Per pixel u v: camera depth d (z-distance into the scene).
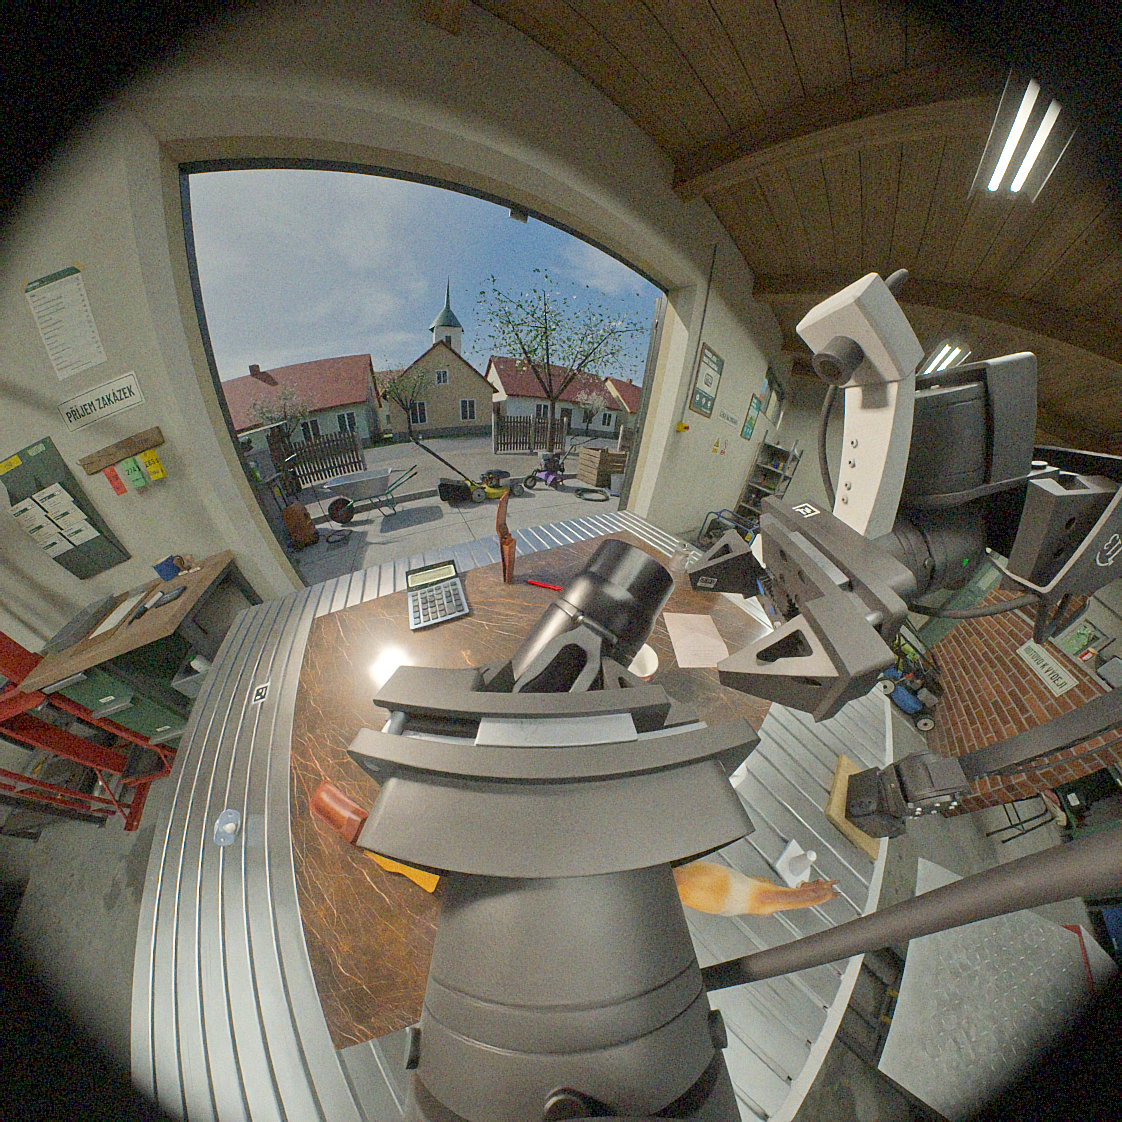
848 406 0.053
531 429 6.953
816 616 0.056
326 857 0.107
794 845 0.156
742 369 1.560
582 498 3.691
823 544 0.071
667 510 2.176
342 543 2.077
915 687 0.867
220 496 0.352
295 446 3.306
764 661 0.072
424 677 0.061
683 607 0.601
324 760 0.204
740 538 0.137
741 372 1.579
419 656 0.398
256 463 1.332
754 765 0.278
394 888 0.113
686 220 0.499
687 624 0.535
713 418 1.756
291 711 0.236
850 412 0.053
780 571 0.093
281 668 0.285
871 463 0.051
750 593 0.143
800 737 0.305
